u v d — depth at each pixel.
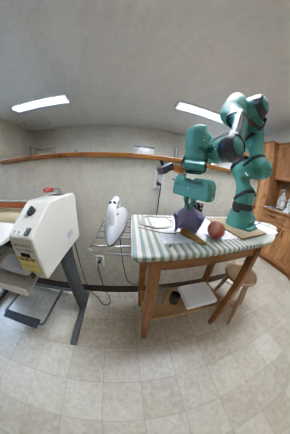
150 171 0.747
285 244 1.136
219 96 1.157
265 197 1.546
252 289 0.996
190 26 0.336
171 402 0.223
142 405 0.210
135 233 0.477
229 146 0.297
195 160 0.366
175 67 0.828
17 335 0.384
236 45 0.380
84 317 0.723
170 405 0.206
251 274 0.733
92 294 0.958
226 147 0.303
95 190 0.734
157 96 1.430
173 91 1.267
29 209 0.345
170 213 0.853
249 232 0.509
